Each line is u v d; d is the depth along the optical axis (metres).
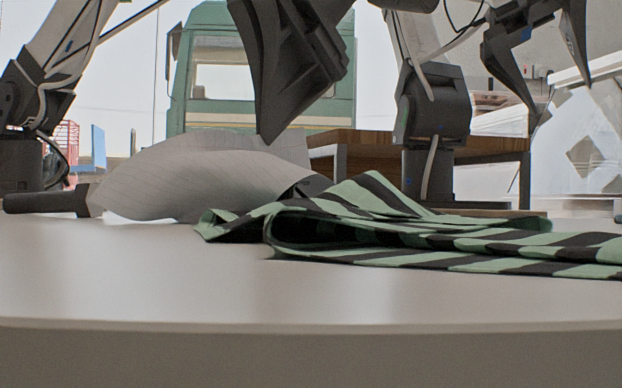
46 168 3.042
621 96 2.934
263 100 0.681
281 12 0.676
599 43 5.113
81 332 0.140
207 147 0.683
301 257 0.308
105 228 0.506
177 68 10.451
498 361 0.149
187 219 0.628
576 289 0.208
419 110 0.966
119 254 0.297
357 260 0.281
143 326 0.142
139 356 0.142
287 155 0.706
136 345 0.142
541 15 0.845
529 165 2.065
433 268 0.261
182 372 0.142
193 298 0.178
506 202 0.964
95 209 0.699
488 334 0.149
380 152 2.289
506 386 0.149
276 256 0.310
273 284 0.211
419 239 0.347
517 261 0.287
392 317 0.156
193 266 0.257
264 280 0.220
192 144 0.678
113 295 0.177
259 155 0.615
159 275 0.225
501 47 0.828
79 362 0.140
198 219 0.626
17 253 0.283
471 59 5.007
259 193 0.592
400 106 1.002
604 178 2.238
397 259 0.289
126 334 0.141
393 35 1.078
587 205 2.185
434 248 0.348
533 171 2.890
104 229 0.492
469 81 4.413
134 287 0.194
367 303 0.177
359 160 2.554
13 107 0.918
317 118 10.665
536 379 0.150
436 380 0.148
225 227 0.442
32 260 0.257
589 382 0.151
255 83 0.689
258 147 0.681
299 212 0.331
